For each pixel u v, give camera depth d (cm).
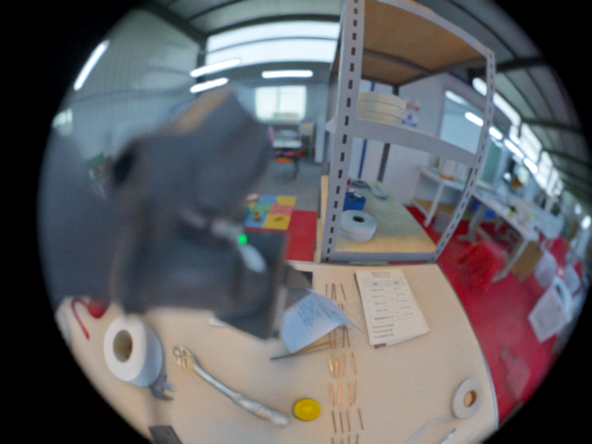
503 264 86.3
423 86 161.6
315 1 179.3
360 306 33.9
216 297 7.4
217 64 183.4
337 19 256.1
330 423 11.8
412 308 31.7
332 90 78.3
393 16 16.4
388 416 11.7
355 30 16.8
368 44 35.5
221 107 5.9
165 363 14.1
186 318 24.9
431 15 10.1
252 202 234.5
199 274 6.4
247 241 15.2
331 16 247.2
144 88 164.5
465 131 311.8
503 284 105.2
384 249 47.8
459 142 346.7
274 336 11.8
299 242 167.8
